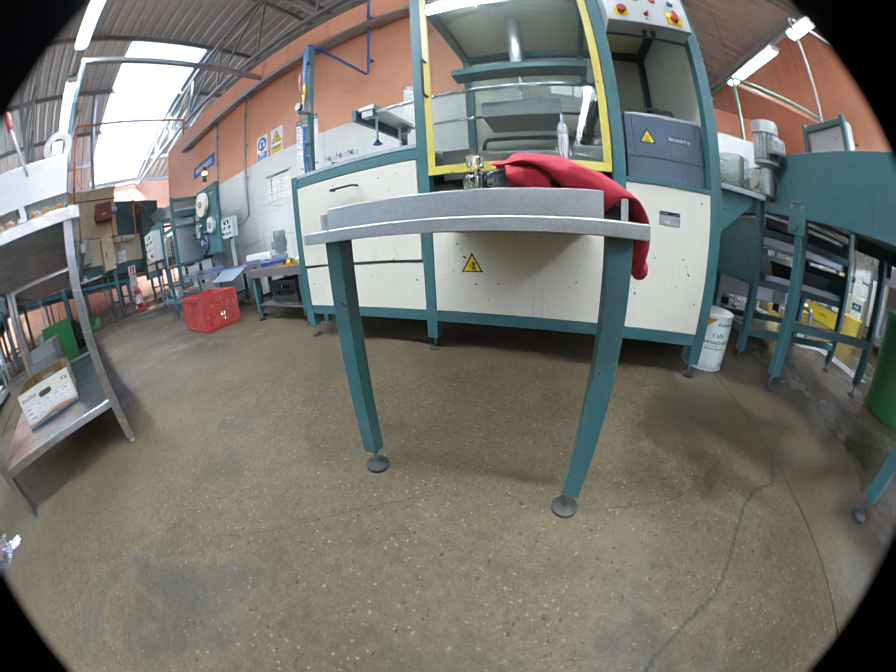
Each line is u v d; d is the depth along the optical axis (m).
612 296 0.353
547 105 0.994
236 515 0.521
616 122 0.725
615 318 0.362
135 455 0.631
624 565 0.383
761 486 0.403
